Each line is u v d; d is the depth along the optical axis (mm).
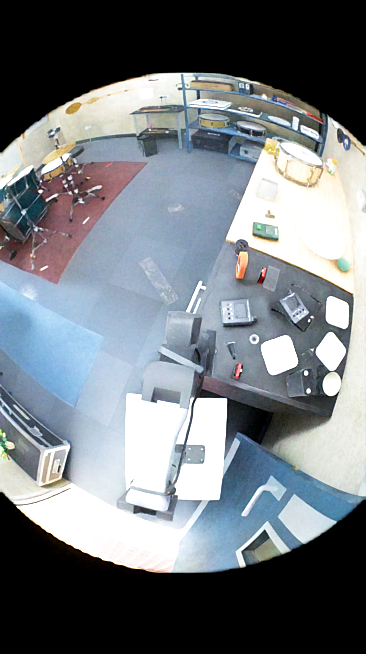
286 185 1021
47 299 1885
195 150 2471
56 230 2134
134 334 1751
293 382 668
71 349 1730
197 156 2413
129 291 1857
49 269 1977
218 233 1991
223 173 2273
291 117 1485
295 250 886
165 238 1996
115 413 1579
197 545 689
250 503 501
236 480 940
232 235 915
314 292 827
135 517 1287
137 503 268
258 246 895
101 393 1626
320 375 700
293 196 992
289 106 1092
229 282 851
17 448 1035
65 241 2068
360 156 600
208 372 525
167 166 2356
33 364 1702
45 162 1310
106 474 1425
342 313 783
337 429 617
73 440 1512
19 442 1053
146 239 2004
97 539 1122
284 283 842
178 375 337
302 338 777
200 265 1897
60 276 1942
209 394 1599
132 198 2192
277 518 380
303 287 835
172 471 459
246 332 794
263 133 1799
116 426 1550
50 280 1937
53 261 2002
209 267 1889
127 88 1447
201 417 737
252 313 813
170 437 309
